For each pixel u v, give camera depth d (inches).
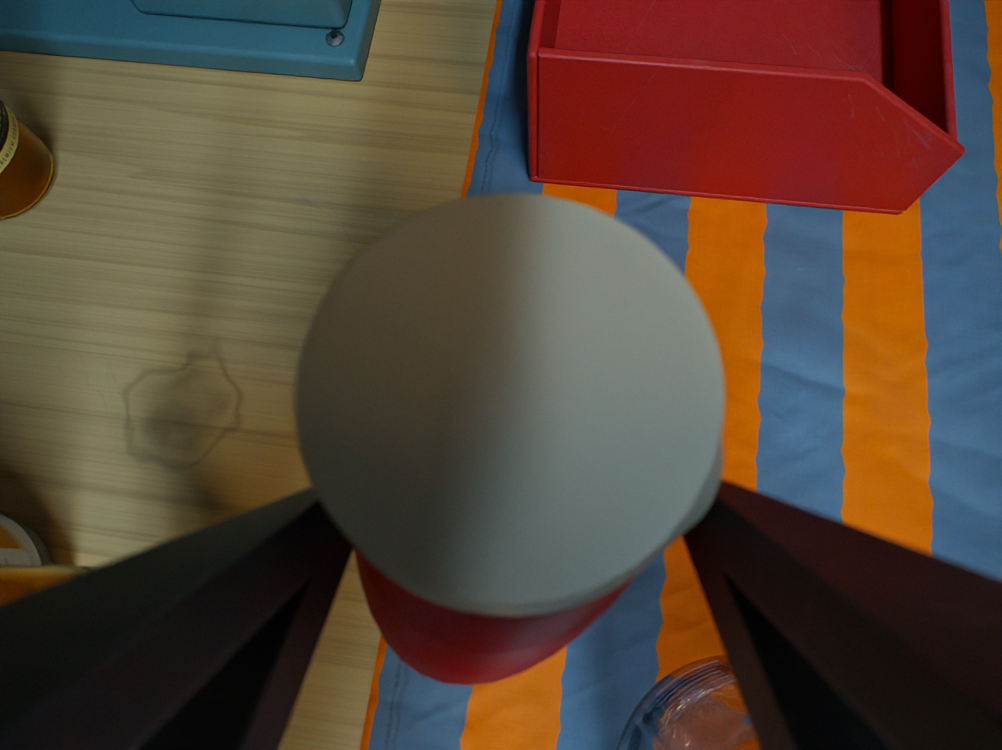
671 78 8.65
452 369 3.05
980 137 11.34
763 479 9.87
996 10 12.06
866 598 2.20
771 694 2.87
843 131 9.18
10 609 2.25
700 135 9.65
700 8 12.10
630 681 9.20
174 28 12.08
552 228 3.23
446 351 3.08
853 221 10.99
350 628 9.58
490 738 9.07
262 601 2.91
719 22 12.00
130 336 11.01
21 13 12.33
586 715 9.10
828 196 10.66
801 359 10.36
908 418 10.03
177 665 2.32
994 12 12.05
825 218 11.03
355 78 12.09
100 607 2.28
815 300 10.62
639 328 3.06
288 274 11.21
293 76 12.34
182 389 10.71
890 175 9.95
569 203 3.26
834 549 2.61
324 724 9.24
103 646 2.03
